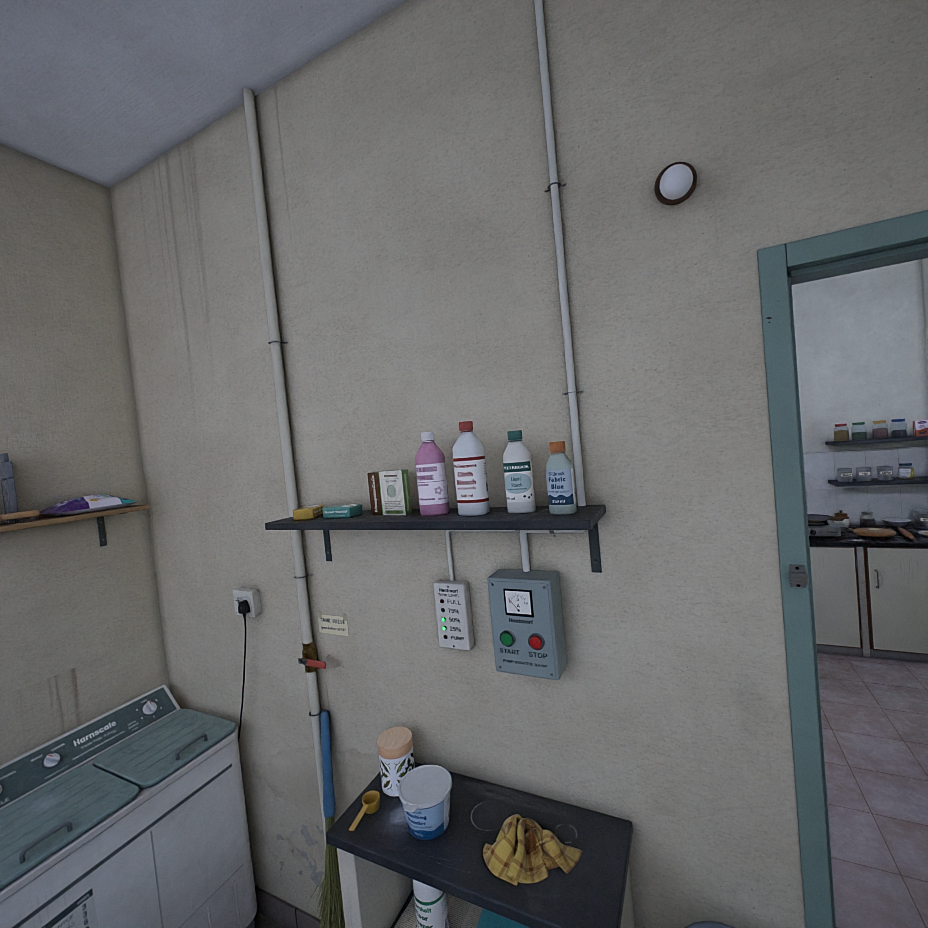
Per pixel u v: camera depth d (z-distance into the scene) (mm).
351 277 1388
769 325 923
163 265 1793
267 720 1714
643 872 1124
